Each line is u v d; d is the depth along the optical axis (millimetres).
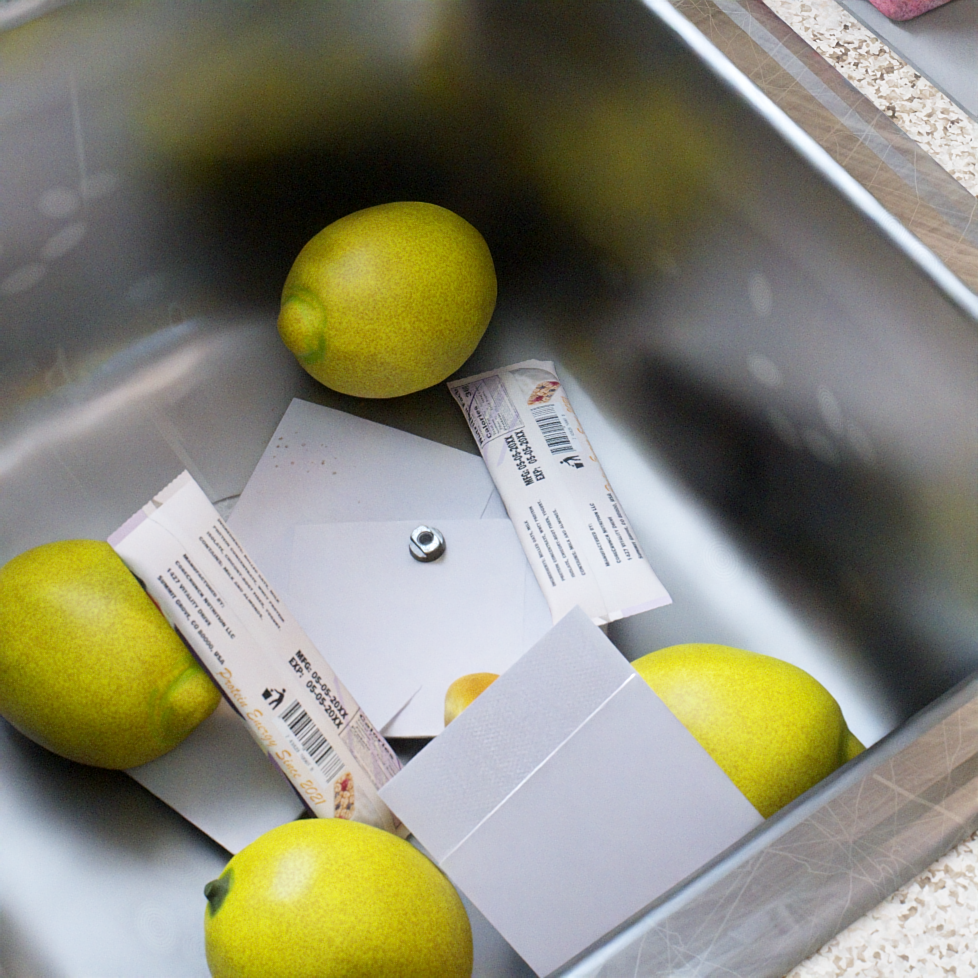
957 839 730
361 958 819
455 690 902
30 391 1025
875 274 894
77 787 929
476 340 1042
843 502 963
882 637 972
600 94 992
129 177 996
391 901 831
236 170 1035
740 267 959
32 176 961
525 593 982
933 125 922
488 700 869
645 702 882
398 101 1061
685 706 900
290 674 910
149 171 1002
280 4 993
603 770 877
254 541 1006
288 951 817
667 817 882
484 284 1040
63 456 1024
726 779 888
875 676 976
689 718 897
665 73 952
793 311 942
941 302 871
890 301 893
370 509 1020
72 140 963
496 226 1088
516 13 1011
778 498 999
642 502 1035
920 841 725
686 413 1030
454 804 863
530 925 867
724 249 964
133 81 966
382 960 823
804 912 707
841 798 734
